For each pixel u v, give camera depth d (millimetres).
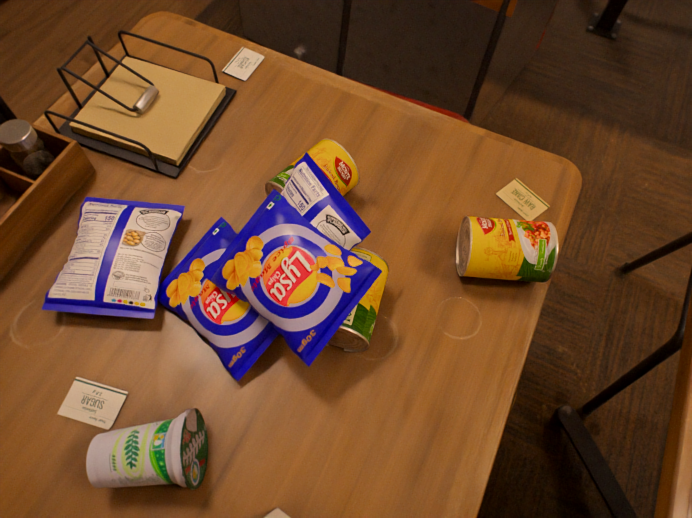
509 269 610
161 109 748
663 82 1925
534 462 1270
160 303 628
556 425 1310
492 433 571
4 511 517
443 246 682
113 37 1923
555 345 1416
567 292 1495
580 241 1580
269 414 570
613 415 1332
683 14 2116
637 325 1455
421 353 610
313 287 526
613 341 1429
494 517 1209
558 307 1471
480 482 547
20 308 618
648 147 1770
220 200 703
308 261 531
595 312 1469
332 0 1524
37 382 578
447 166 746
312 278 527
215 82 790
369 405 579
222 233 615
